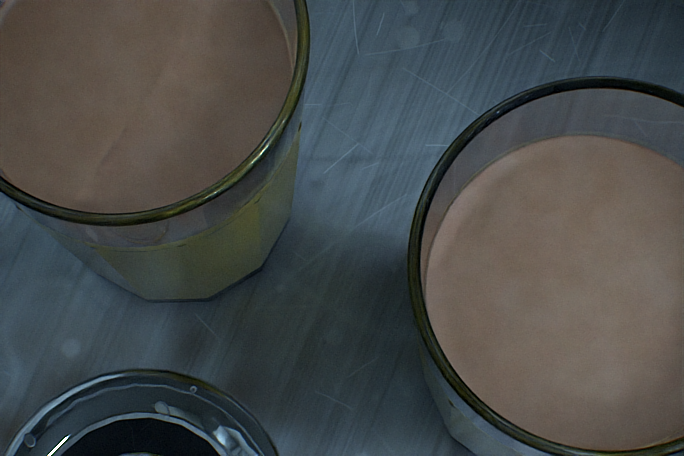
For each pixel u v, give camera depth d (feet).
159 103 1.439
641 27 1.850
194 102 1.438
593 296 1.403
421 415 1.761
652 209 1.418
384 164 1.818
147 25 1.455
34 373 1.771
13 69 1.447
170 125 1.435
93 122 1.437
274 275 1.793
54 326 1.782
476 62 1.842
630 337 1.396
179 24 1.455
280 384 1.768
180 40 1.452
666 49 1.845
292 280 1.792
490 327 1.398
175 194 1.424
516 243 1.414
